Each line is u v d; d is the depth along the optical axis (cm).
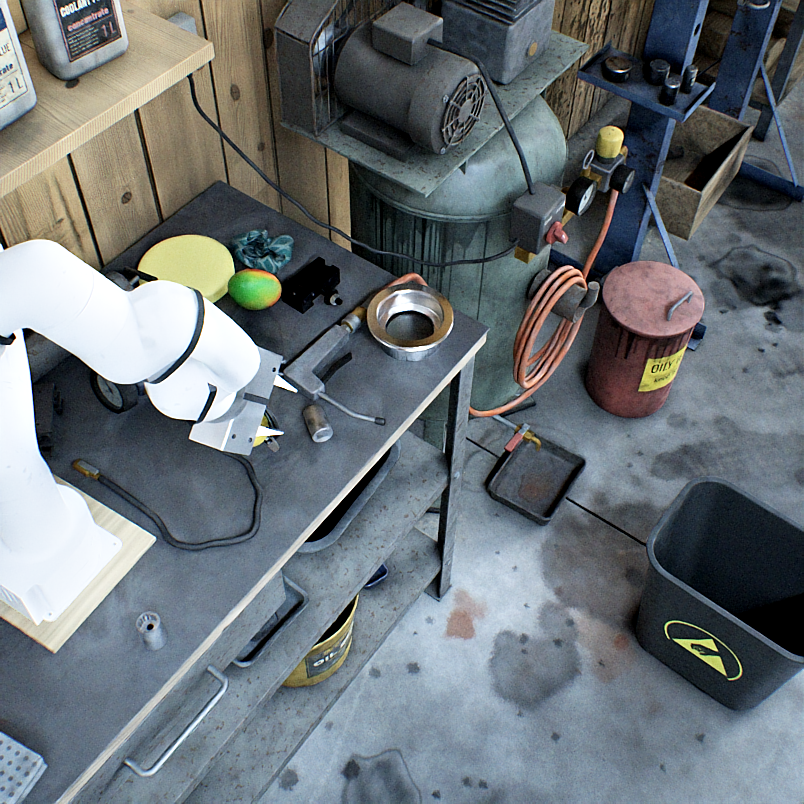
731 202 311.1
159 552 131.3
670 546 210.8
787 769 202.1
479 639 217.5
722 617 185.3
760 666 188.2
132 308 100.3
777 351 272.8
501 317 196.0
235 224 171.1
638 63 229.4
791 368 269.2
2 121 118.2
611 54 231.3
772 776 201.1
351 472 140.1
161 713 124.2
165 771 150.1
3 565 120.3
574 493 241.9
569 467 246.1
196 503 136.1
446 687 210.5
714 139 294.9
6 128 120.0
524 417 255.8
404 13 154.0
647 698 210.4
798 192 310.3
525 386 203.2
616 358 241.7
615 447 250.8
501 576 227.2
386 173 161.4
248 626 134.3
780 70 311.3
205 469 139.6
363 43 157.4
